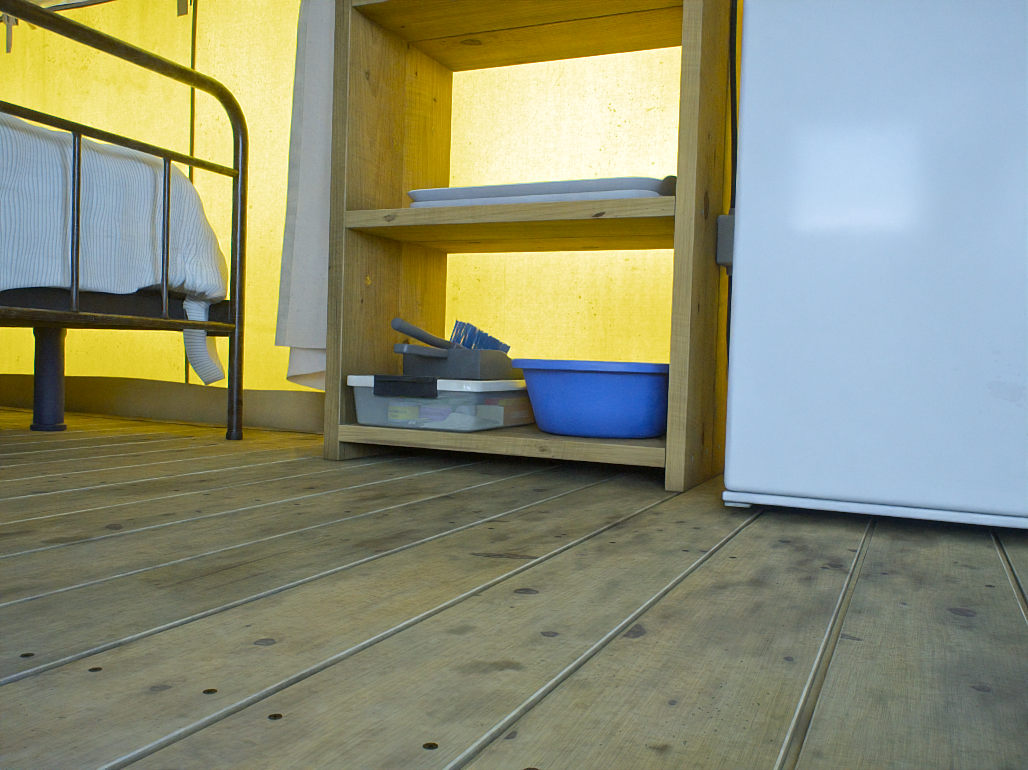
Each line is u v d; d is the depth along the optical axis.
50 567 0.770
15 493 1.142
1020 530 1.117
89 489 1.195
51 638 0.584
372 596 0.712
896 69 1.056
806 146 1.099
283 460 1.586
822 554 0.930
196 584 0.730
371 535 0.953
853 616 0.699
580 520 1.086
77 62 2.491
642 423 1.490
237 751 0.428
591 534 1.004
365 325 1.662
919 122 1.047
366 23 1.623
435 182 1.881
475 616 0.666
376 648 0.585
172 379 2.361
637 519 1.104
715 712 0.495
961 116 1.028
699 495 1.327
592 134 1.874
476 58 1.832
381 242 1.699
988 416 1.022
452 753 0.434
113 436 1.918
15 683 0.505
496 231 1.576
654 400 1.488
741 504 1.148
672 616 0.682
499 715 0.482
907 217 1.054
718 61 1.434
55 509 1.042
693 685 0.536
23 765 0.407
